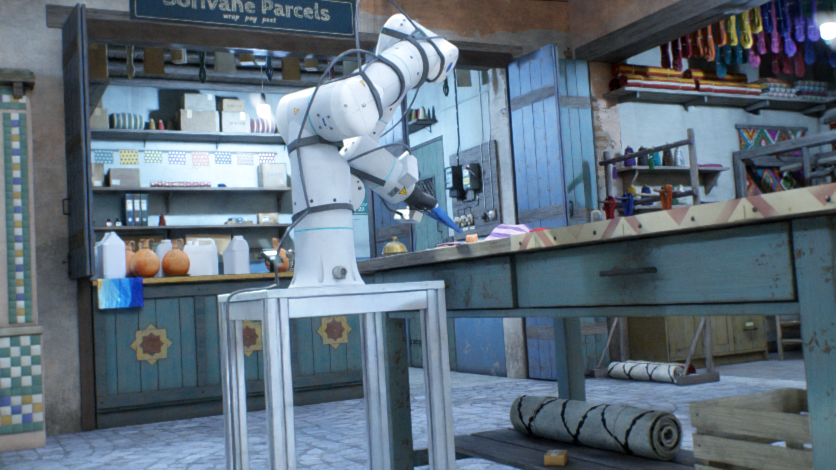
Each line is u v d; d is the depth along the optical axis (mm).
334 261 1768
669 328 6207
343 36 5917
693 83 6759
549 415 2551
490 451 2497
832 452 1280
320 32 5843
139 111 7431
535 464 2274
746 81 7118
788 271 1340
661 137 6886
